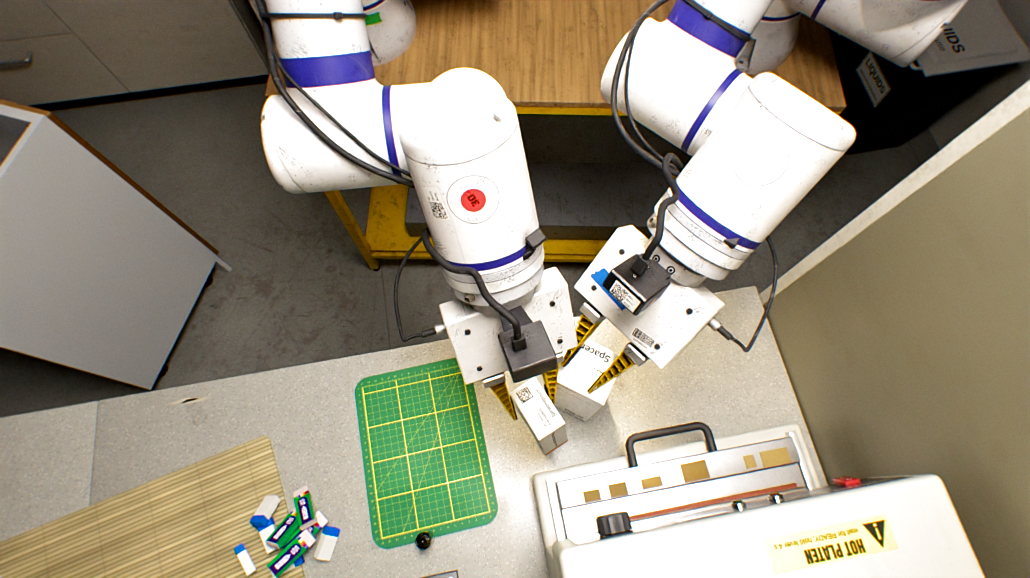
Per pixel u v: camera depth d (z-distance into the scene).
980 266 0.505
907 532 0.521
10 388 1.742
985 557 0.554
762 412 0.830
